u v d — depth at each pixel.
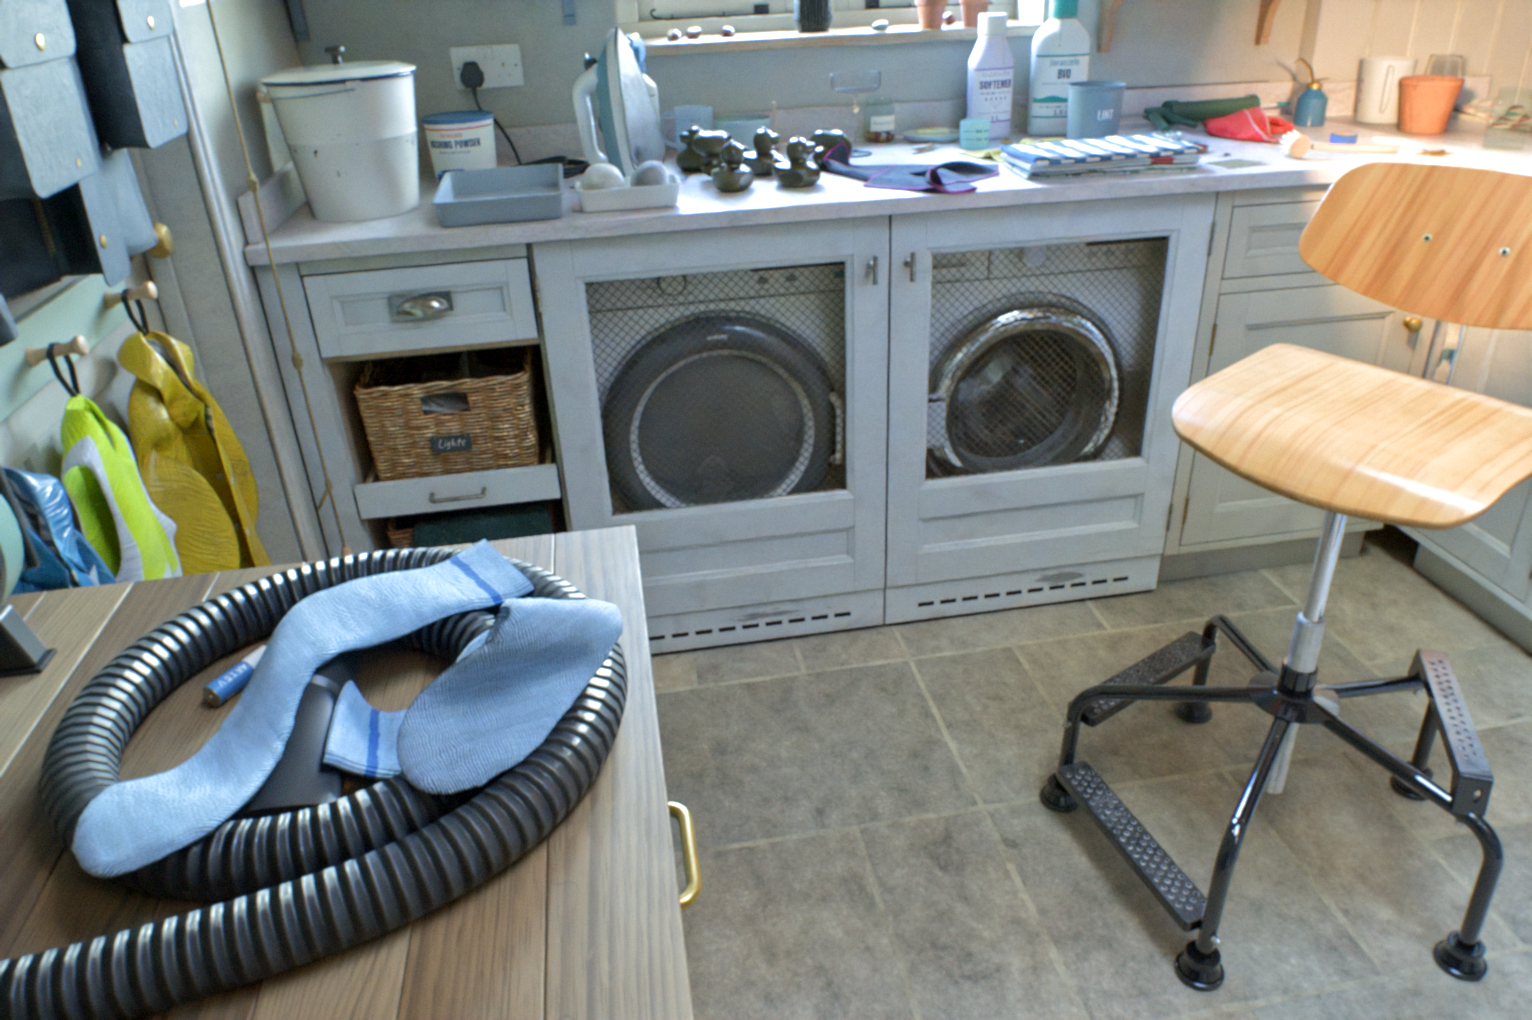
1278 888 1.622
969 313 1.997
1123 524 2.271
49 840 0.559
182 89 1.487
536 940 0.491
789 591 2.204
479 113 2.151
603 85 1.953
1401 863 1.654
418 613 0.658
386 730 0.615
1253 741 1.924
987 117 2.333
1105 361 2.146
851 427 2.059
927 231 1.902
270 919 0.463
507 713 0.573
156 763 0.612
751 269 1.990
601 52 1.950
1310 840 1.706
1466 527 2.192
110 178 1.230
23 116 0.944
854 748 1.955
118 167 1.252
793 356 2.041
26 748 0.628
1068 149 1.949
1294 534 2.357
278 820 0.515
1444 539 2.254
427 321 1.833
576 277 1.839
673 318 2.016
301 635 0.631
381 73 1.752
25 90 0.951
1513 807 1.747
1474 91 2.548
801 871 1.697
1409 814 1.746
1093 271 2.103
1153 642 2.210
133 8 1.162
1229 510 2.296
